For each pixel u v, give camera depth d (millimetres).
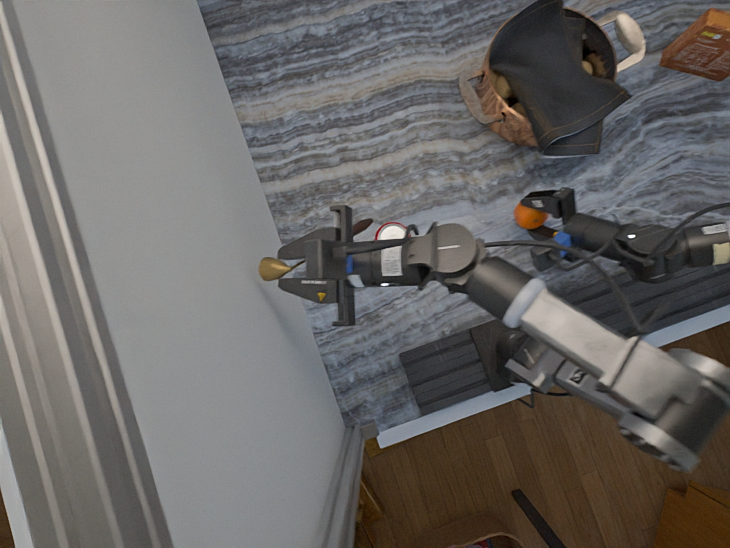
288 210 873
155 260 309
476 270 438
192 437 272
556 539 1270
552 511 1616
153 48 491
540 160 871
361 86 896
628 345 378
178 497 236
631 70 886
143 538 163
